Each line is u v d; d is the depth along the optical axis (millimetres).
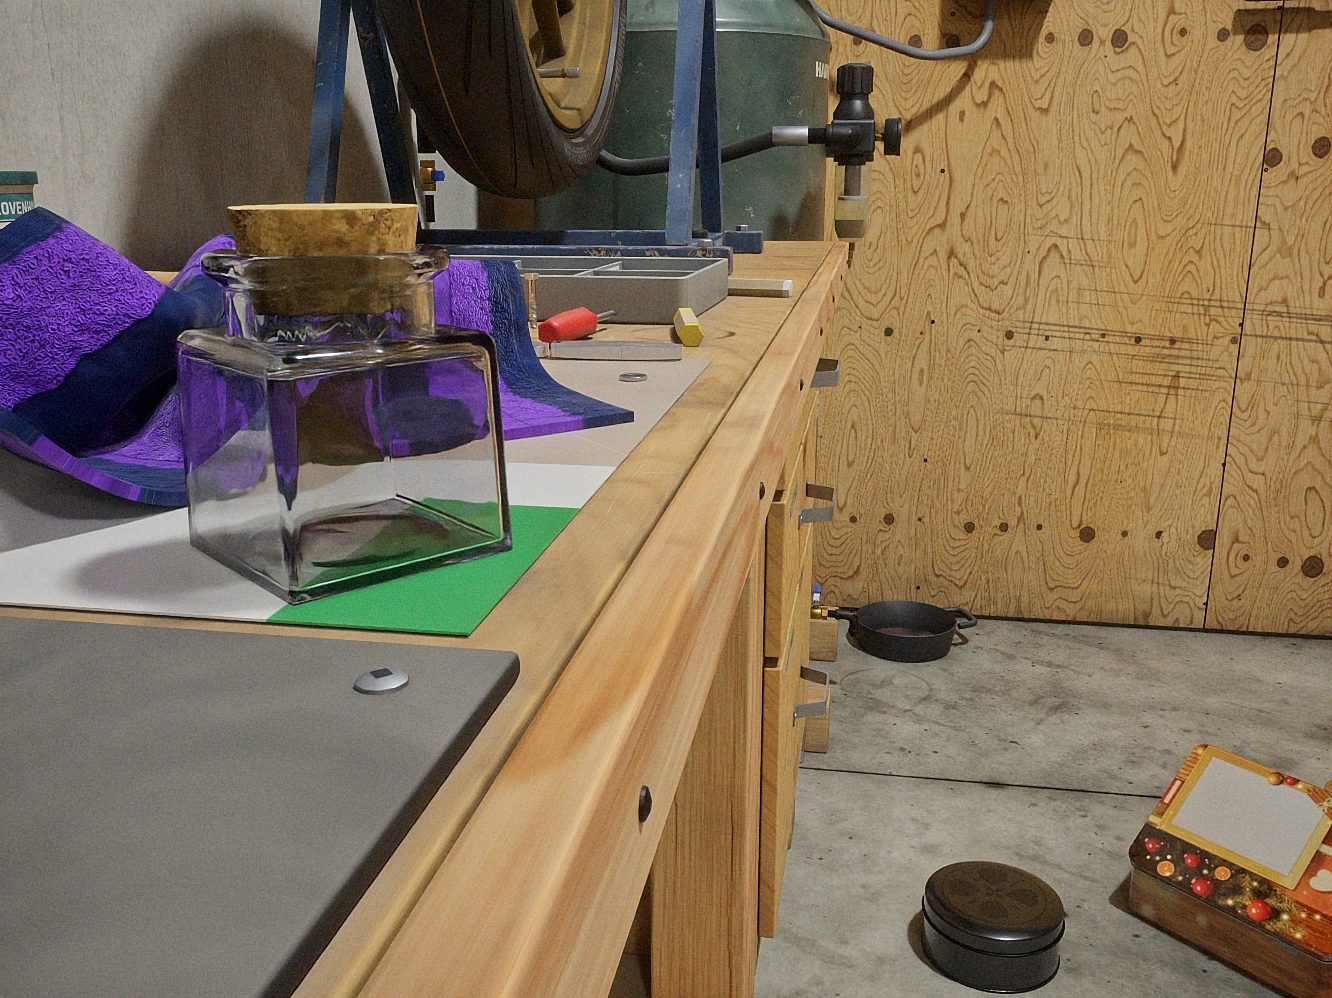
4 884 151
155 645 227
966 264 2440
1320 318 2347
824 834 1788
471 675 213
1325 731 2109
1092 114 2323
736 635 982
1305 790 1519
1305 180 2287
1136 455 2481
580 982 179
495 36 995
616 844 201
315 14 1479
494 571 283
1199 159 2310
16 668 217
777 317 779
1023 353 2466
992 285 2442
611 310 722
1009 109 2347
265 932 141
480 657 221
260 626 253
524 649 240
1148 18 2261
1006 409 2503
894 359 2517
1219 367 2405
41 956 137
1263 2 2220
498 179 1152
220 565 288
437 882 162
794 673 1302
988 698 2246
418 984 141
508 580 277
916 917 1589
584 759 195
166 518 327
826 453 2597
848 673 2360
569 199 1895
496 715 211
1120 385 2449
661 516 342
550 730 205
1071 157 2350
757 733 1074
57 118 1025
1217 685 2298
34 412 363
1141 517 2513
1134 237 2369
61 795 172
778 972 1481
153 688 208
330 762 182
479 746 200
